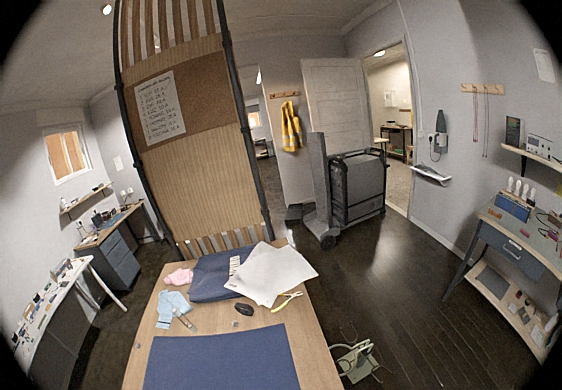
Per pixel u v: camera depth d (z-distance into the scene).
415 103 1.335
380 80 3.826
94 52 0.727
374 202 1.916
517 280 0.458
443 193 1.307
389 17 1.057
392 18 1.033
